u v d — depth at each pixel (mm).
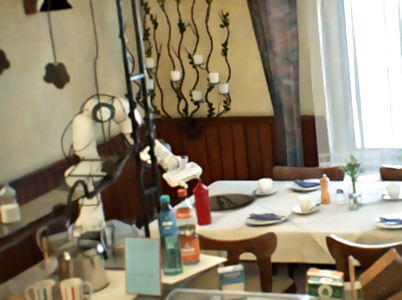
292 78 6731
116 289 4263
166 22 7191
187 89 7238
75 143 5422
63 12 6392
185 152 7327
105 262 4612
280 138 6838
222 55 6922
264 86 7019
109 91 6850
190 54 6965
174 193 7433
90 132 5415
